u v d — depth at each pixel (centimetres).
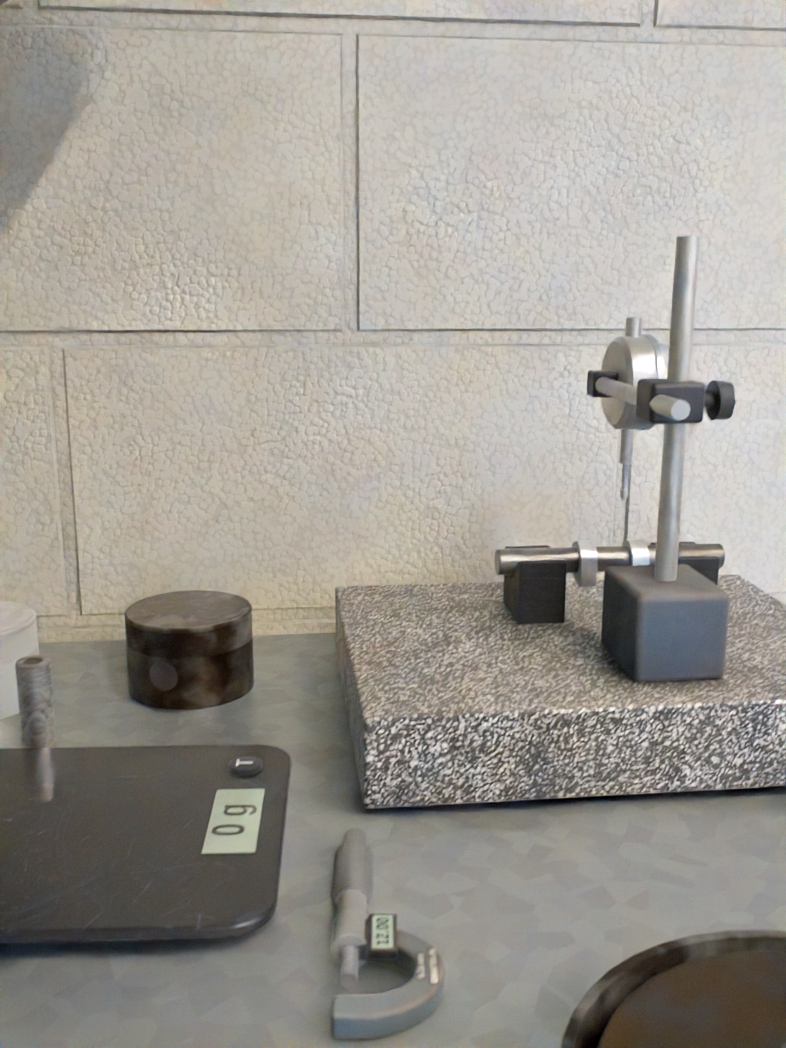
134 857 46.9
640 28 78.5
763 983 35.4
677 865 49.6
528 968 42.2
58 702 68.3
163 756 56.7
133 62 75.0
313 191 78.4
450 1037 38.4
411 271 80.5
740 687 56.0
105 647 78.4
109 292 78.4
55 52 74.2
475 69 77.6
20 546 82.1
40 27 73.8
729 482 87.4
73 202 76.7
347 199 79.1
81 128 75.6
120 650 77.8
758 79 80.1
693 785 54.8
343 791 56.6
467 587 73.8
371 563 85.6
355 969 40.6
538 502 86.0
